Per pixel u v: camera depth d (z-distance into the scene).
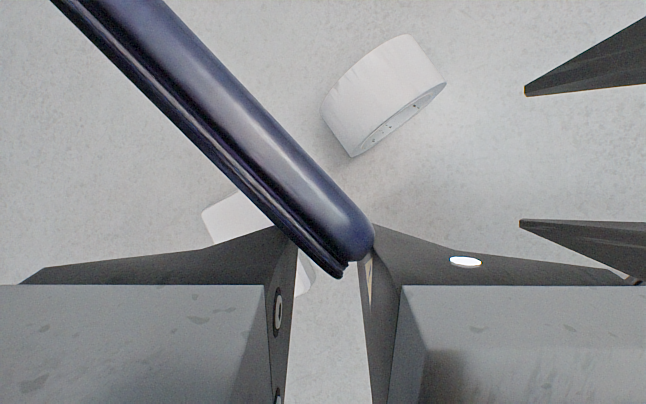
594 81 0.084
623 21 0.305
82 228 0.401
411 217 0.343
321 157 0.354
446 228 0.339
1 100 0.408
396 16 0.334
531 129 0.322
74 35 0.388
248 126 0.056
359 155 0.348
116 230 0.395
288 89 0.355
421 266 0.052
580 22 0.311
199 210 0.378
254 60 0.358
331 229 0.059
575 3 0.310
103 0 0.052
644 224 0.084
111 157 0.390
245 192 0.055
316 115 0.352
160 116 0.378
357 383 0.362
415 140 0.338
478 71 0.326
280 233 0.078
